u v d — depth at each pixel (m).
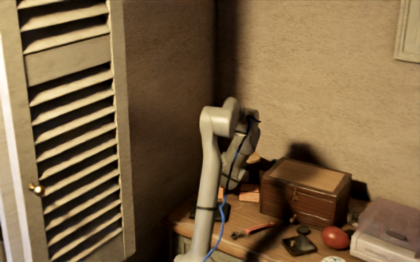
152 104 1.630
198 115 1.865
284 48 1.726
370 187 1.708
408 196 1.645
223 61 1.876
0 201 1.117
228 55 1.856
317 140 1.764
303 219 1.570
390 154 1.635
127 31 1.464
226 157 1.562
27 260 1.112
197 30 1.747
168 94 1.689
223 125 1.193
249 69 1.826
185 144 1.835
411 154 1.598
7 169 1.099
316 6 1.620
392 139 1.617
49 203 1.114
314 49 1.668
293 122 1.794
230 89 1.897
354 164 1.715
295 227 1.571
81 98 1.122
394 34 1.516
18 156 1.013
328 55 1.648
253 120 1.401
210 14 1.790
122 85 1.203
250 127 1.330
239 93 1.880
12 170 1.036
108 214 1.283
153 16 1.543
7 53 0.943
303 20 1.658
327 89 1.686
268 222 1.595
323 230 1.476
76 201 1.184
